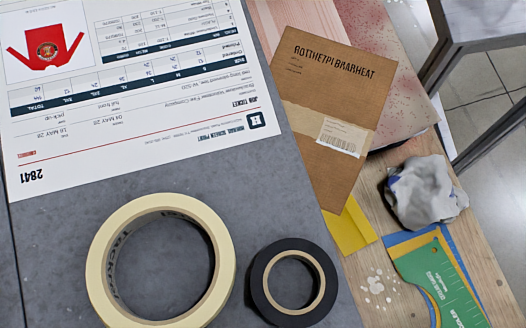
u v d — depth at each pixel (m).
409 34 2.166
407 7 2.209
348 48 0.902
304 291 0.374
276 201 0.396
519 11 0.935
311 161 0.831
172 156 0.407
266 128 0.416
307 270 0.379
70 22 0.446
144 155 0.407
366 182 1.008
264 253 0.364
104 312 0.345
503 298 0.939
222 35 0.444
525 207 1.924
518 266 1.852
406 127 0.854
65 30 0.444
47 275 0.377
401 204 0.948
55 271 0.378
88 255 0.358
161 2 0.454
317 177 0.831
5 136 0.411
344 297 0.373
